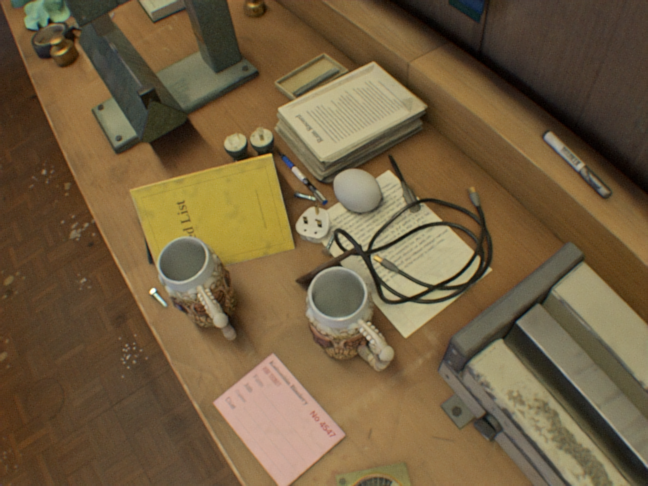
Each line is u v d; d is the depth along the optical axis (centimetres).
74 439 152.9
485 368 54.6
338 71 96.2
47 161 218.3
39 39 111.9
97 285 182.1
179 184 71.2
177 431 152.4
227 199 73.1
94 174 89.6
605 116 68.1
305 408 64.4
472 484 58.2
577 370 51.9
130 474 146.2
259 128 83.2
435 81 79.7
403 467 59.4
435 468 59.7
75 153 93.0
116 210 84.7
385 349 56.0
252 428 63.6
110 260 187.2
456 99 77.4
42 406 159.3
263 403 65.2
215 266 63.1
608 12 57.5
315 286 59.3
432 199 77.7
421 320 69.9
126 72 79.7
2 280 187.2
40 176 213.9
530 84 78.0
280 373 67.1
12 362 168.6
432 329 69.1
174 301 64.7
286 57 101.0
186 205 72.6
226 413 64.9
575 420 54.8
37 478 146.6
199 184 71.6
